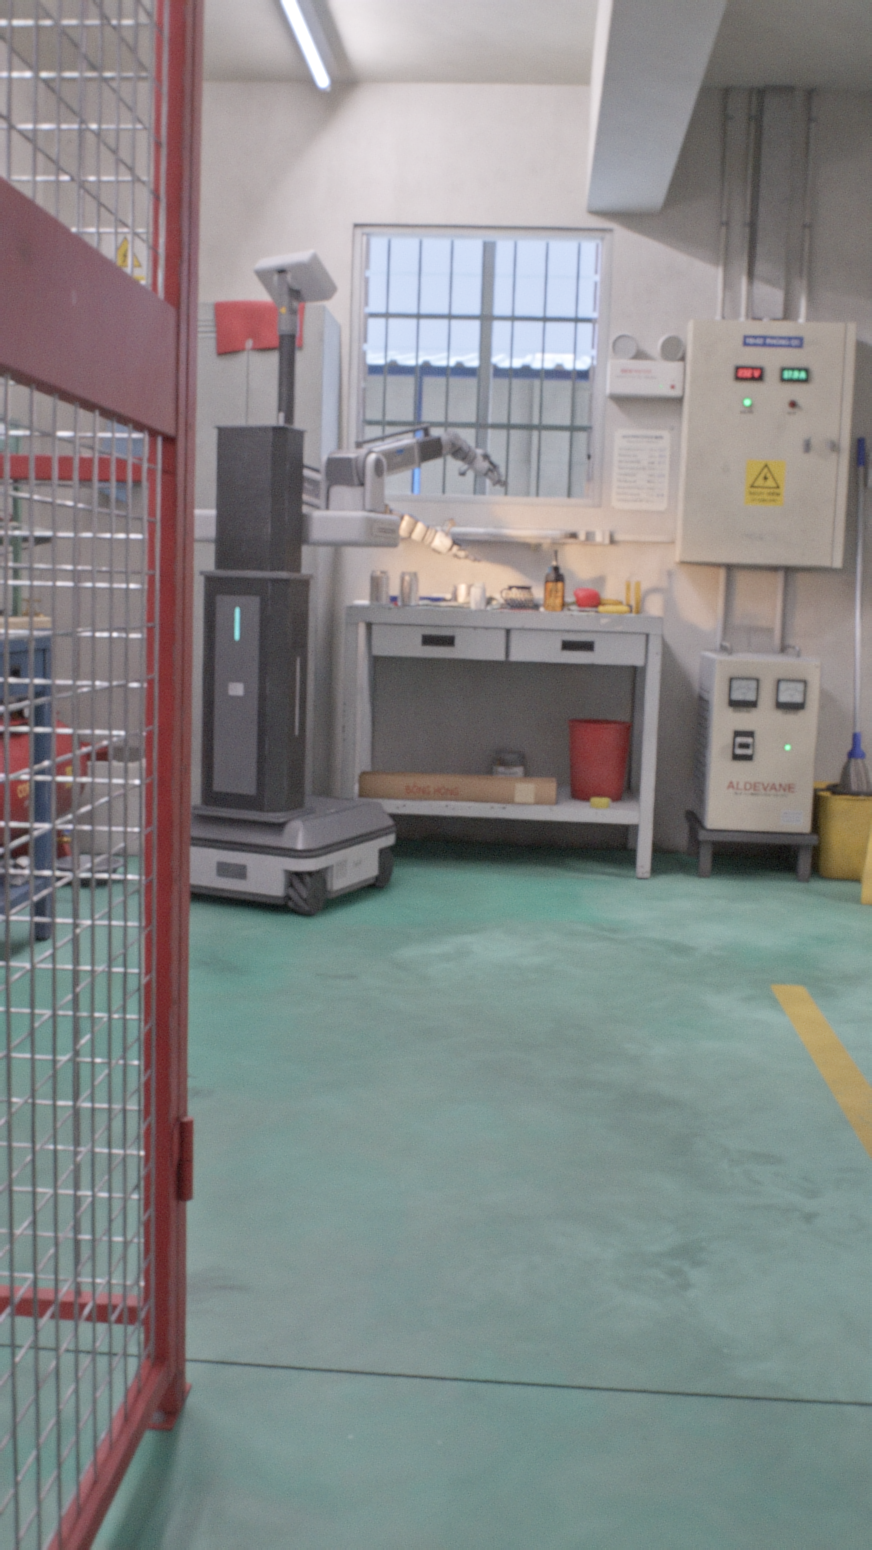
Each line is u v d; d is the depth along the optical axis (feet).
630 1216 6.922
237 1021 9.797
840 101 15.717
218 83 16.148
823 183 15.841
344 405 16.509
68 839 14.032
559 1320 5.899
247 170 16.249
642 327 16.173
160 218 4.412
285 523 12.683
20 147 15.658
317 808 13.641
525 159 16.028
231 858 13.029
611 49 11.154
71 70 15.880
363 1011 10.133
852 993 11.012
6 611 3.262
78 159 3.602
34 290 3.225
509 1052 9.342
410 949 11.915
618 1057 9.313
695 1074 9.026
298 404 15.245
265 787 12.844
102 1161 7.353
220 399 15.294
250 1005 10.179
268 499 12.612
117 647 17.044
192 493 4.763
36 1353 3.668
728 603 16.494
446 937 12.367
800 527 15.719
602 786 15.575
